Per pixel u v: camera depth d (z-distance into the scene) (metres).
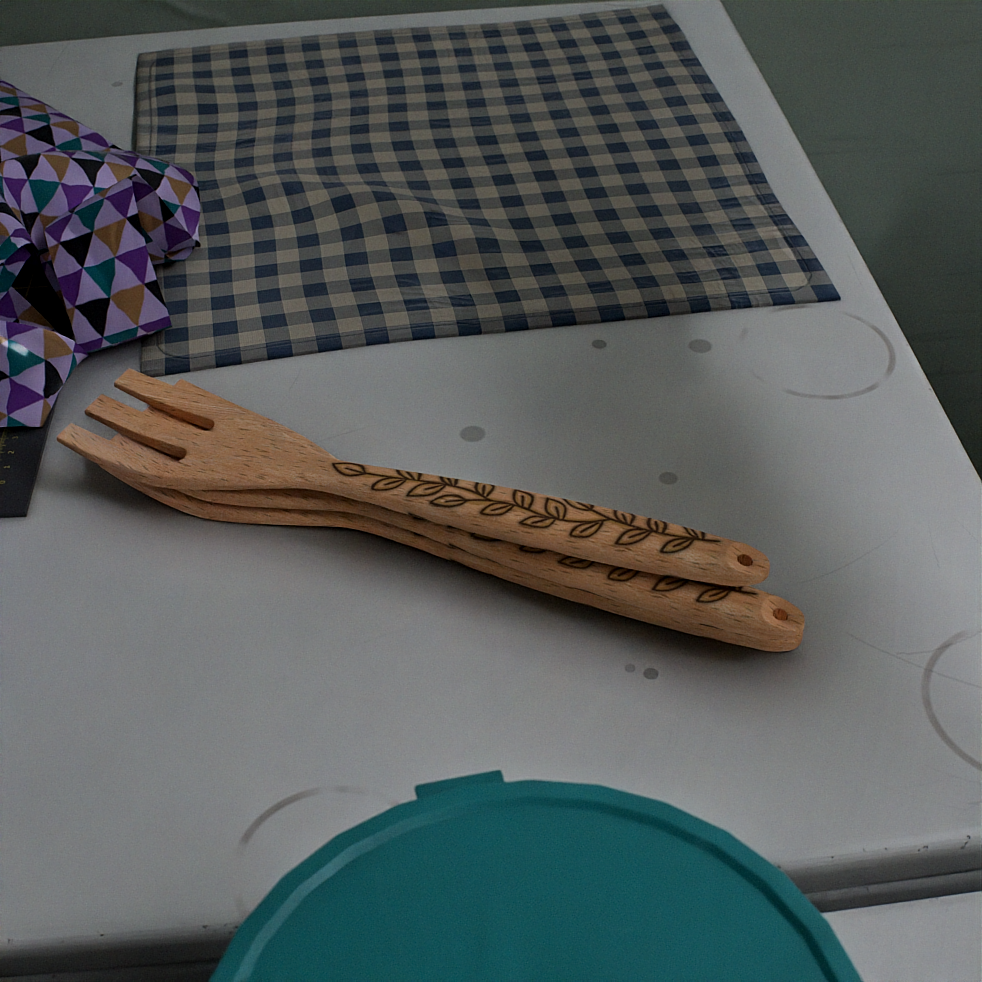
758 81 0.941
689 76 0.939
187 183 0.811
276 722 0.563
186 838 0.524
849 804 0.531
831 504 0.649
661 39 0.980
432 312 0.754
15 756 0.551
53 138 0.879
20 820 0.529
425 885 0.381
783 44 1.207
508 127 0.896
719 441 0.681
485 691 0.573
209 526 0.643
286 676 0.580
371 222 0.812
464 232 0.800
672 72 0.943
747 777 0.541
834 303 0.760
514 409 0.699
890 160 1.287
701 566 0.559
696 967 0.363
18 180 0.743
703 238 0.803
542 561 0.589
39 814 0.531
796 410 0.697
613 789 0.401
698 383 0.712
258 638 0.595
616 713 0.564
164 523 0.645
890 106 1.254
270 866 0.515
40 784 0.541
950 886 0.533
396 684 0.576
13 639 0.595
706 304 0.756
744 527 0.639
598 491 0.657
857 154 1.280
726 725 0.559
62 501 0.656
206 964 0.510
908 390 0.707
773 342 0.736
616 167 0.860
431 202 0.824
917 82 1.242
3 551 0.633
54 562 0.627
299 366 0.726
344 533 0.639
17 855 0.518
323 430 0.690
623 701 0.569
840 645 0.588
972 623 0.595
